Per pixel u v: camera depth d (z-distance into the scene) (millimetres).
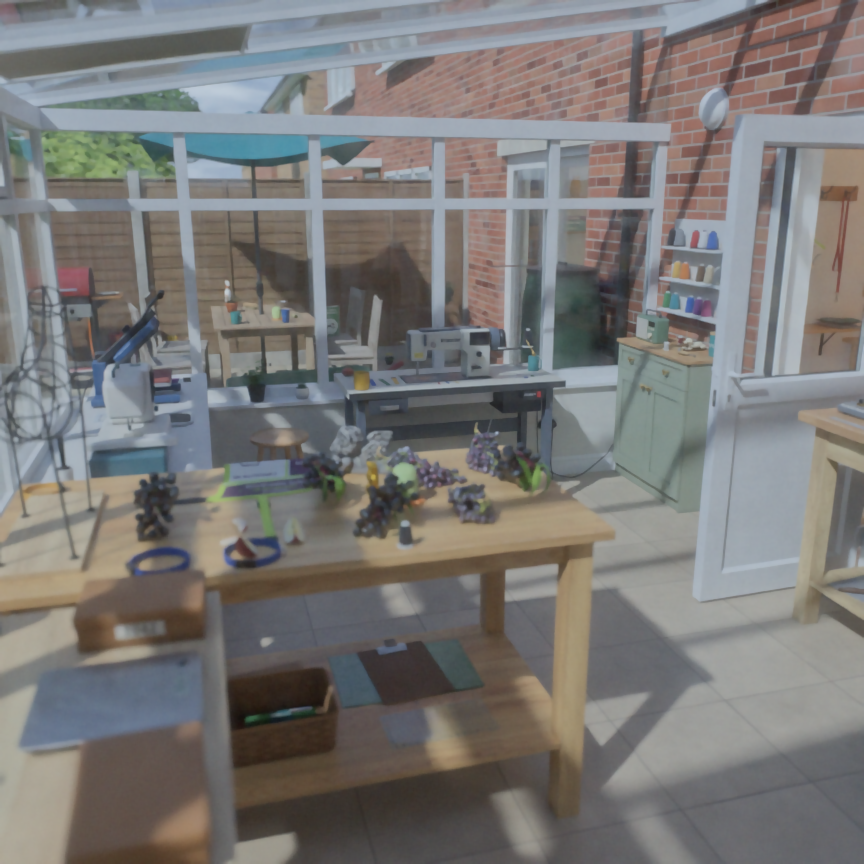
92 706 1403
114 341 8033
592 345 5986
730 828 2373
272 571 1934
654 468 4936
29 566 1900
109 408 2975
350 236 8805
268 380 5618
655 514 4728
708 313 4785
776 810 2442
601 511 4774
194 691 1446
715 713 2902
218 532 2139
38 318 7475
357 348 7420
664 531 4487
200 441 3298
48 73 3392
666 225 5250
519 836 2344
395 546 2052
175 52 3445
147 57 3445
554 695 2357
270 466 2576
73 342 8349
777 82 4168
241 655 3273
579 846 2307
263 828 2374
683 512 4749
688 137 4948
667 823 2392
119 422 3212
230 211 8425
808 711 2913
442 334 4555
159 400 3885
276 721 2386
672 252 5206
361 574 2068
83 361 8407
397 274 9046
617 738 2768
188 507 2312
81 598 1659
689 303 4941
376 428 4840
